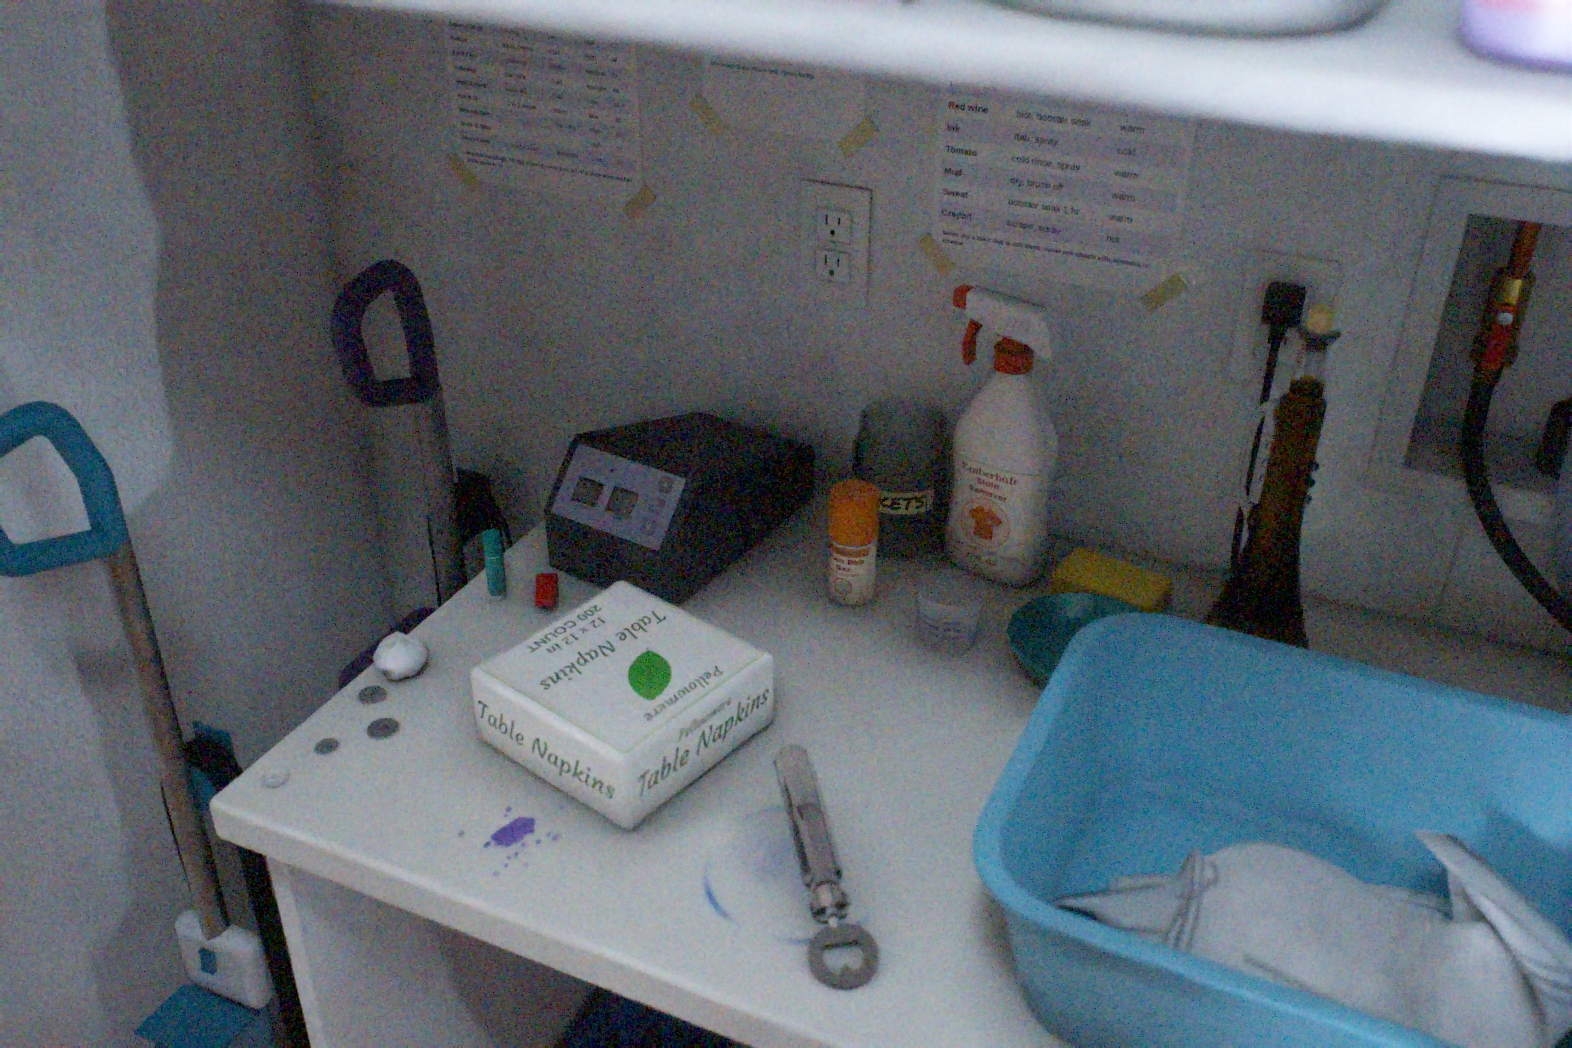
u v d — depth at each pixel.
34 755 1.411
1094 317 1.281
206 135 1.429
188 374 1.476
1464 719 0.981
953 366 1.363
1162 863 1.023
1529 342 1.232
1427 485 1.221
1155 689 1.065
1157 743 1.078
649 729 1.039
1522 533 1.211
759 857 1.030
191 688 1.581
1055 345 1.212
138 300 1.399
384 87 1.493
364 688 1.187
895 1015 0.915
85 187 1.318
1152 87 0.495
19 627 1.361
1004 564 1.309
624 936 0.968
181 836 1.354
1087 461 1.350
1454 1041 0.836
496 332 1.584
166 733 1.293
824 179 1.330
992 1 0.561
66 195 1.302
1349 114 0.473
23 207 1.267
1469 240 1.214
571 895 0.999
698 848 1.037
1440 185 1.109
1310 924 0.898
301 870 1.170
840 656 1.231
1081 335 1.294
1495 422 1.274
